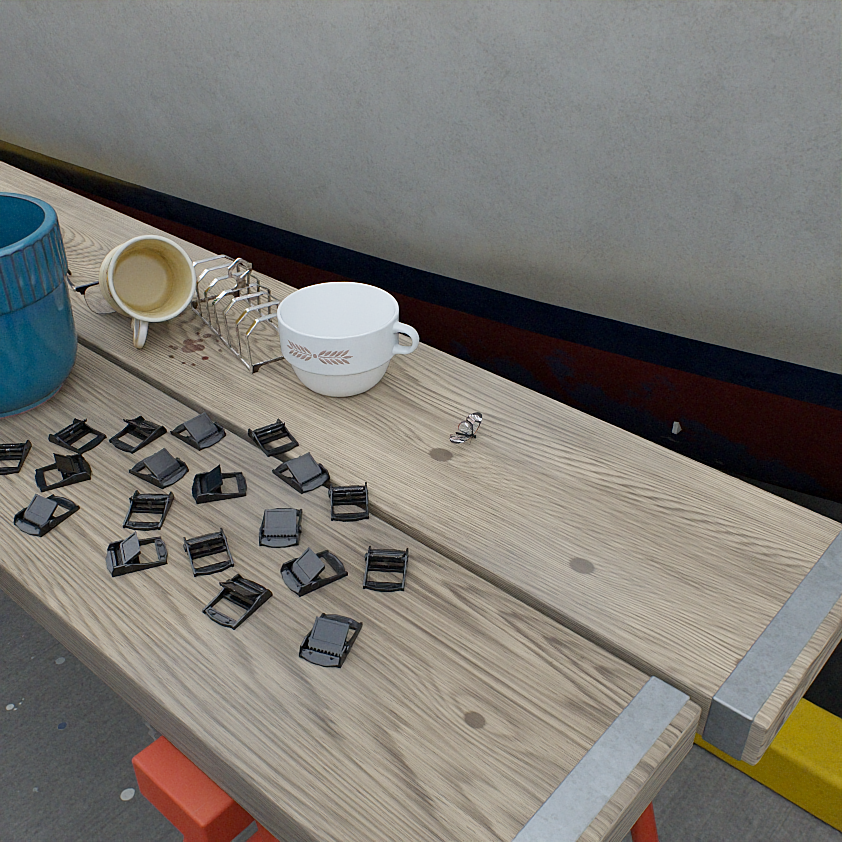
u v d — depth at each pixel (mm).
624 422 1940
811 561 757
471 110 1327
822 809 1261
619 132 1229
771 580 739
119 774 1338
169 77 1651
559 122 1265
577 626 708
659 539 779
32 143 2169
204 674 663
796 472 1828
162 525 794
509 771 598
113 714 1423
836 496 1930
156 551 767
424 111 1374
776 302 1317
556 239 1427
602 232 1370
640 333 1522
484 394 961
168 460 850
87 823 1275
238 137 1660
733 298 1350
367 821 570
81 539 779
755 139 1142
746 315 1366
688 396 1651
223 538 768
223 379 985
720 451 1881
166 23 1561
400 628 698
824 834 1261
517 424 916
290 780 593
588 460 868
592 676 661
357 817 572
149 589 732
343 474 851
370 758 606
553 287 1524
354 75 1398
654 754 608
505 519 800
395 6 1281
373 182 1544
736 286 1328
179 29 1552
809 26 1025
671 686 653
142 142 1860
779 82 1080
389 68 1354
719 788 1318
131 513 804
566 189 1341
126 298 1080
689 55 1111
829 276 1237
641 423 1890
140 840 1255
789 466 1797
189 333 1065
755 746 639
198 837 630
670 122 1182
